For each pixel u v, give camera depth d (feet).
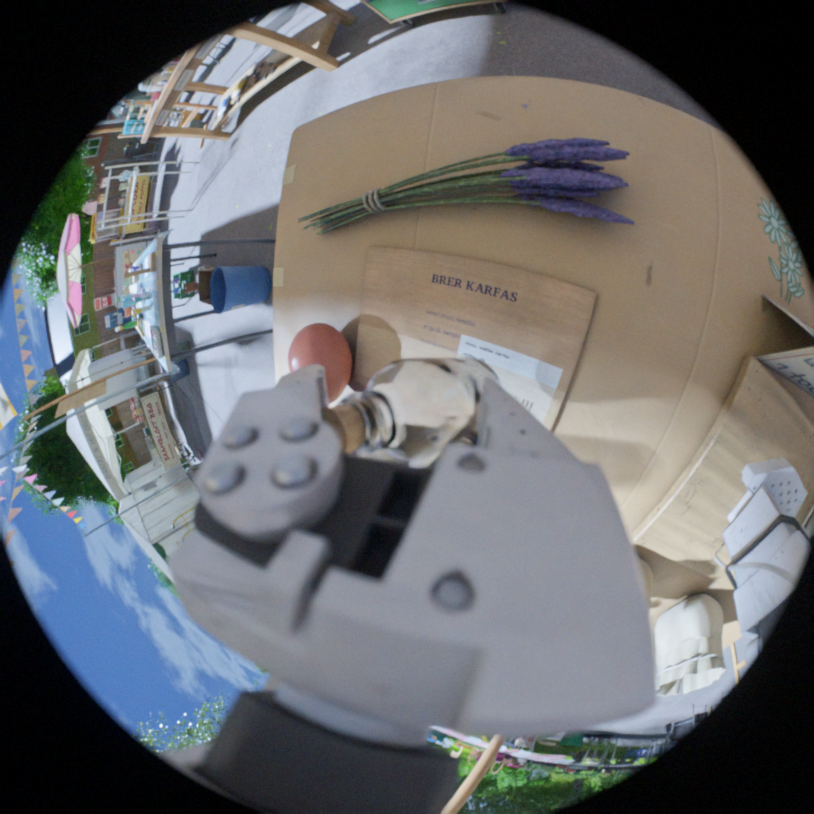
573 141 0.234
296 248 0.817
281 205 0.780
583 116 0.257
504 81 0.284
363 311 0.752
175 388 12.958
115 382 11.230
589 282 0.441
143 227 8.017
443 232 0.562
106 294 11.405
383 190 0.506
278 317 0.994
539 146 0.275
